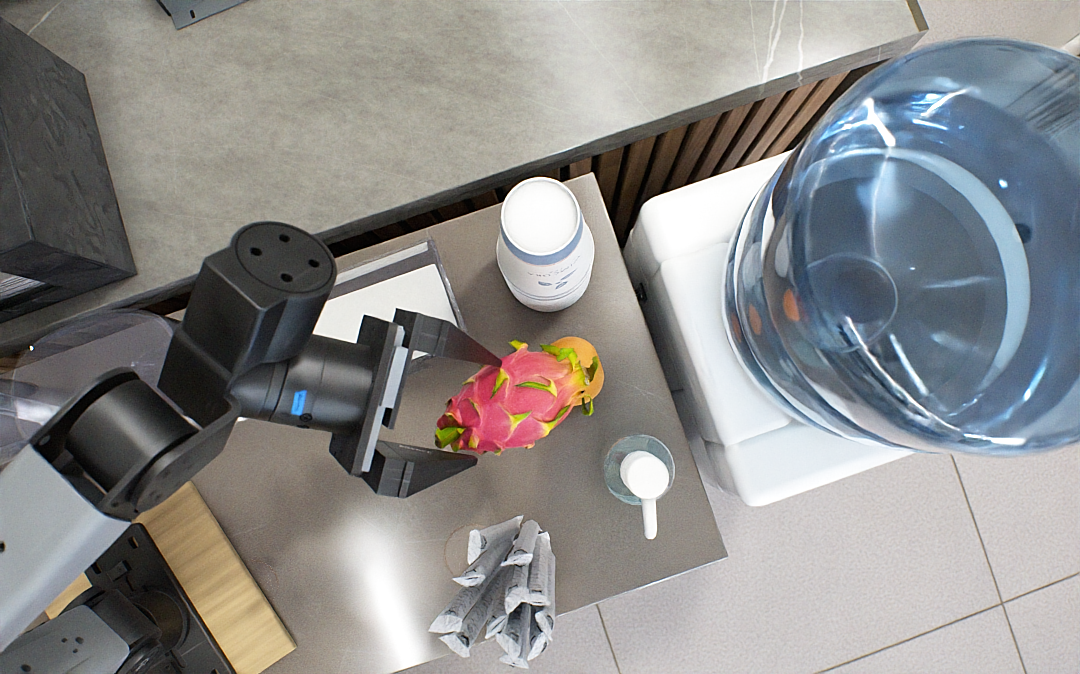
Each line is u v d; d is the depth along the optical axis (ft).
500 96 2.776
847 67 2.909
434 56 2.789
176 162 2.766
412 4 2.805
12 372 2.743
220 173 2.761
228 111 2.779
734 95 2.791
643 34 2.790
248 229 1.501
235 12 2.809
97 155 2.698
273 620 2.637
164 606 2.521
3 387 2.739
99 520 1.360
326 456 2.712
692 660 5.515
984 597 5.533
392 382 1.725
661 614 5.542
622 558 2.677
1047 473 5.599
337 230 2.785
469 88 2.779
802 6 2.795
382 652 2.658
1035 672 5.487
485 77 2.782
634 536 2.683
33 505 1.342
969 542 5.565
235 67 2.792
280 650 2.629
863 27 2.787
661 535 2.683
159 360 2.743
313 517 2.696
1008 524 5.573
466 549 2.684
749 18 2.792
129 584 2.626
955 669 5.494
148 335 2.750
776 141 4.165
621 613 5.545
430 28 2.798
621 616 5.543
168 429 1.422
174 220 2.749
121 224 2.723
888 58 3.063
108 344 2.749
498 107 2.773
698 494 2.693
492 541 1.969
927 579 5.547
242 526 2.695
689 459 2.702
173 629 2.517
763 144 4.097
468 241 2.769
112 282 2.714
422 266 2.763
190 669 2.594
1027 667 5.490
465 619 2.665
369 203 2.749
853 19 2.790
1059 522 5.570
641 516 2.688
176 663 2.596
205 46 2.799
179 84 2.789
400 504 2.697
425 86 2.781
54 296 2.643
